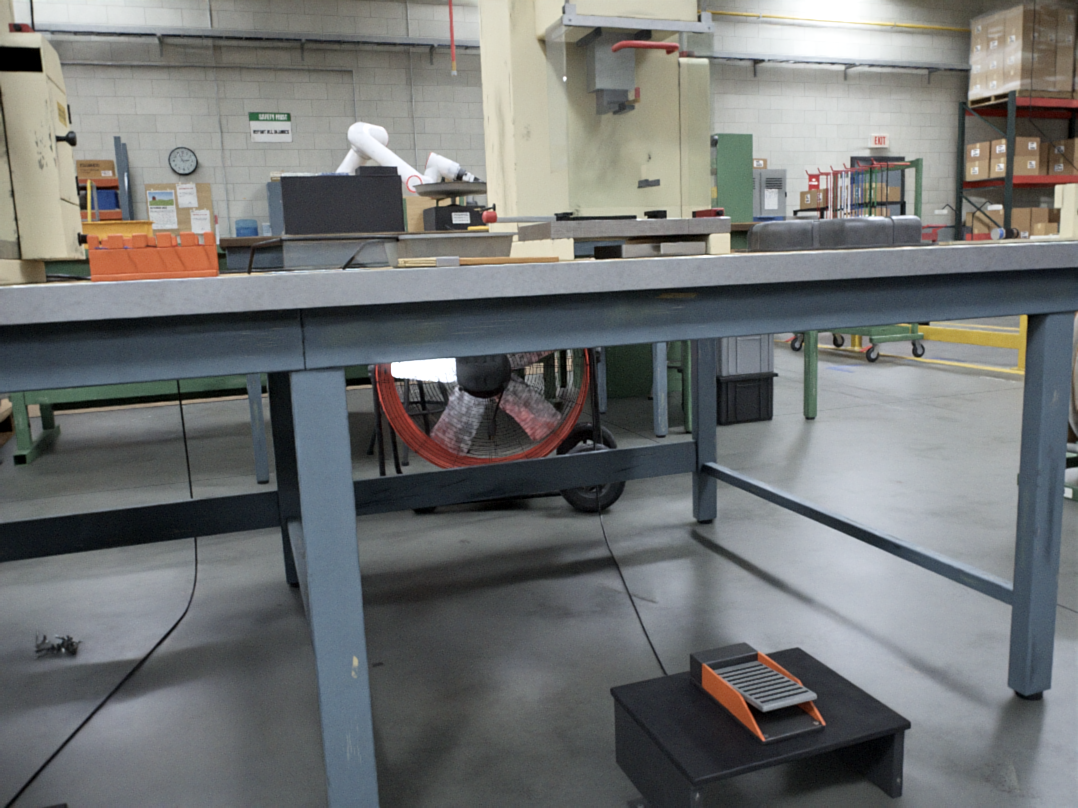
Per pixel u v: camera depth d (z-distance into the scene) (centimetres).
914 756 130.9
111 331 89.9
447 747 138.7
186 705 155.2
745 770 110.1
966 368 531.2
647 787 121.9
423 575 215.9
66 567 231.7
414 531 251.7
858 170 609.1
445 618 189.3
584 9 129.1
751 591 197.4
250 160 1068.9
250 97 1058.7
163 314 87.8
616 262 103.6
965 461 306.2
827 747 114.1
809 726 117.0
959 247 120.6
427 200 914.0
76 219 134.2
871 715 120.6
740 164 357.3
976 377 494.5
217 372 93.9
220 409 487.5
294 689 159.8
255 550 240.0
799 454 326.8
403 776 131.3
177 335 92.1
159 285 87.3
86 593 212.1
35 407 519.8
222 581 217.0
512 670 164.0
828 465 308.5
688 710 124.0
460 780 129.7
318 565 101.1
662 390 362.5
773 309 116.3
